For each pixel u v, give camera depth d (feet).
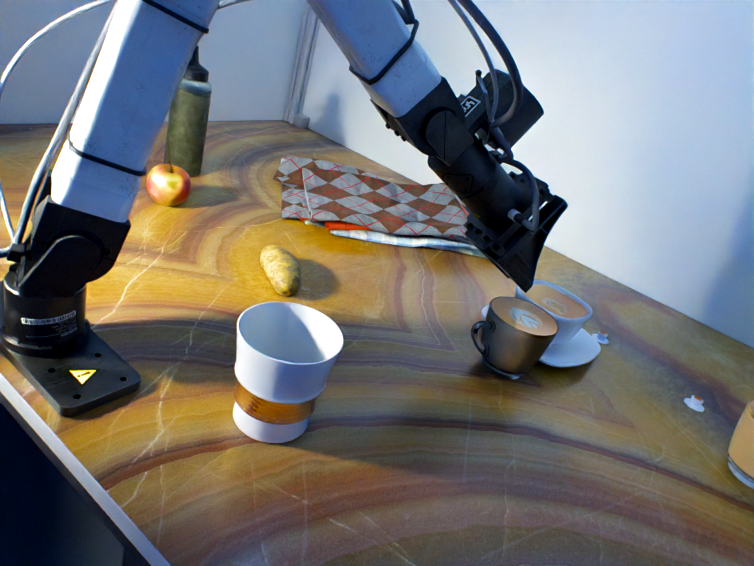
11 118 3.159
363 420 1.851
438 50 3.900
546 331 2.169
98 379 1.657
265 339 1.754
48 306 1.618
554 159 3.603
